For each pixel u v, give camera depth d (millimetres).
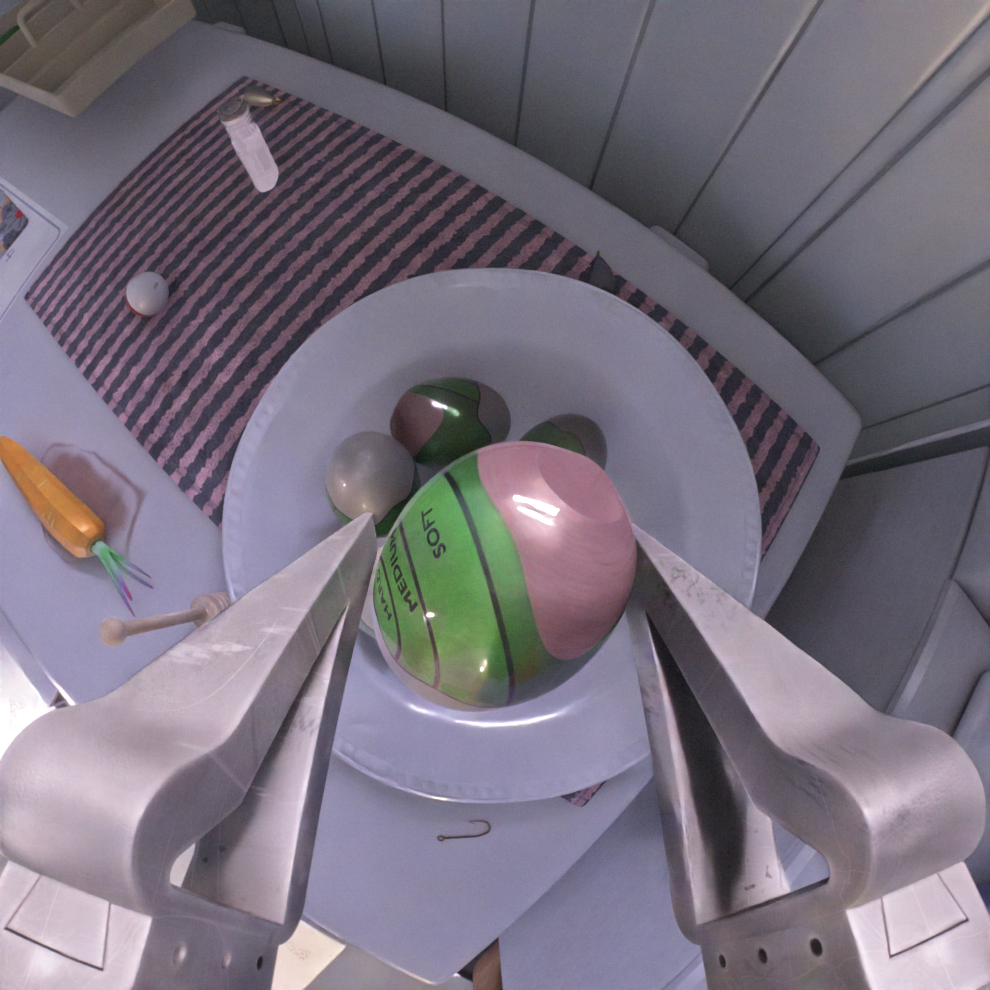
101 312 267
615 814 255
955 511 273
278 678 55
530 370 257
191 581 255
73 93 213
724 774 68
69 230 278
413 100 308
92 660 242
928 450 363
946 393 300
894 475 374
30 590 243
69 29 230
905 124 172
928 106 154
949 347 267
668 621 75
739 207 320
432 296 240
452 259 285
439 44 332
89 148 289
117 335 265
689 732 72
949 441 332
